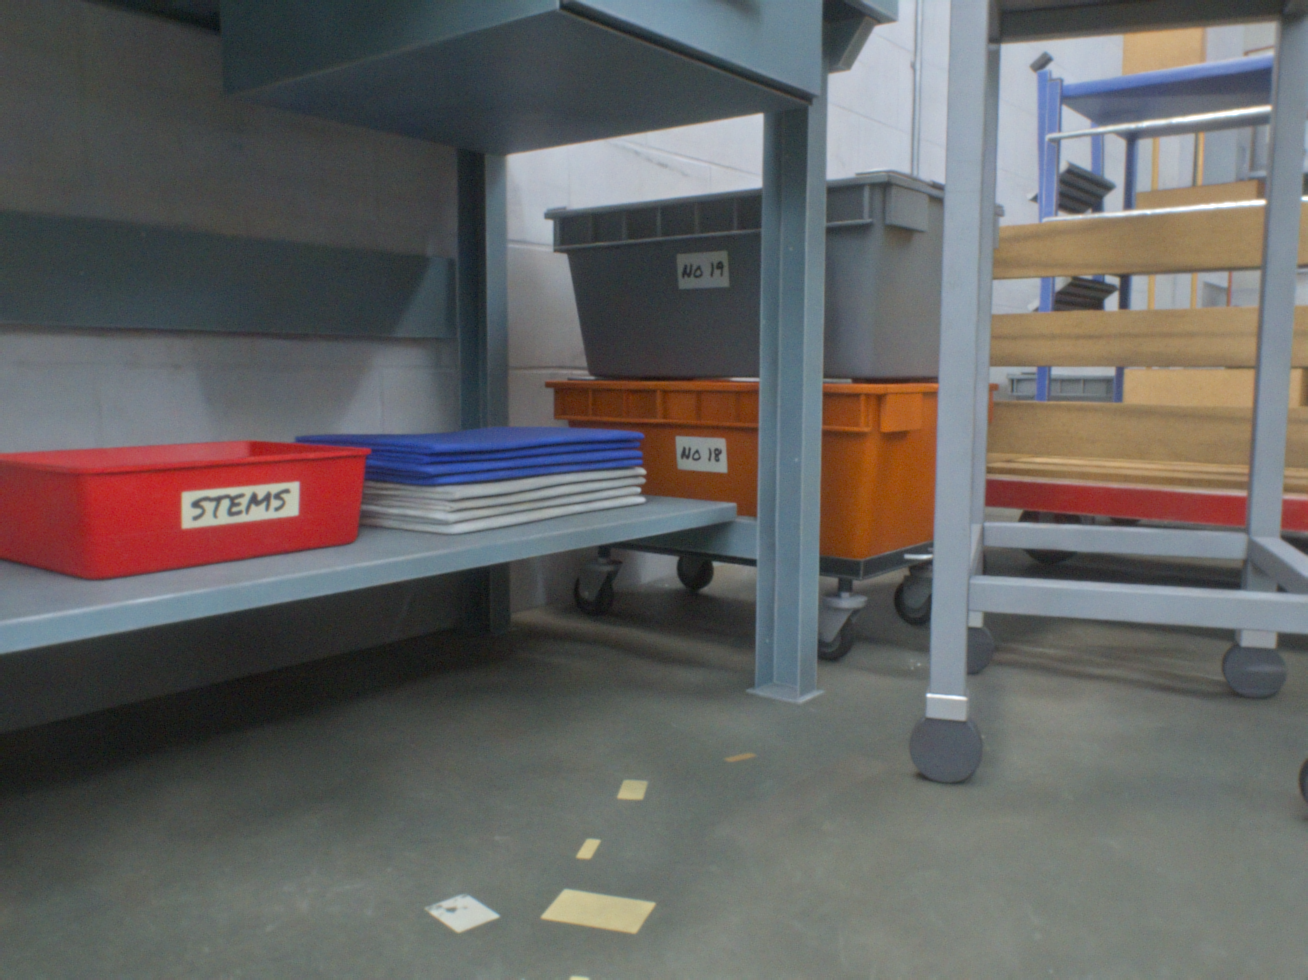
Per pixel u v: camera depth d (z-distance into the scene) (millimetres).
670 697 1384
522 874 896
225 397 1420
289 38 1109
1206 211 1595
